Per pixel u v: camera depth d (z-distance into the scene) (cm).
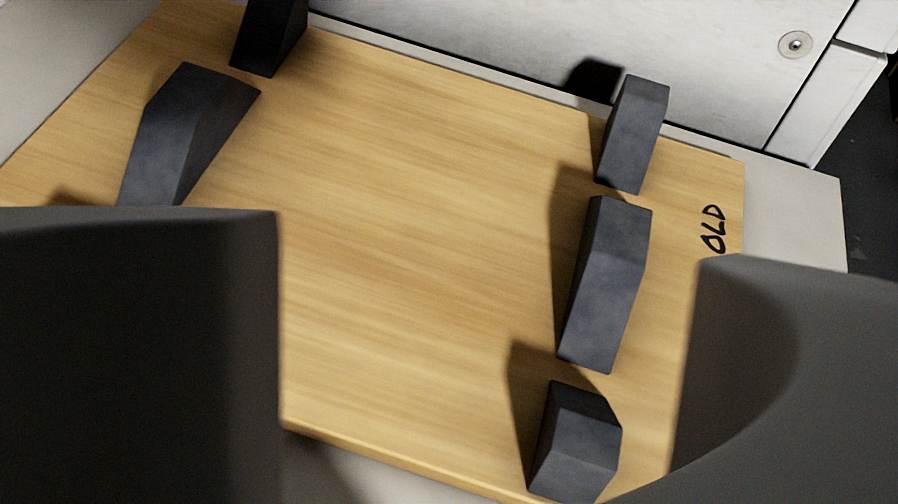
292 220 45.9
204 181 46.6
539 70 63.3
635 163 52.1
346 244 45.4
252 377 8.3
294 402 38.6
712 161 55.8
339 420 38.4
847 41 55.7
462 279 45.3
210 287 6.8
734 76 59.3
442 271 45.4
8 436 5.1
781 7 54.8
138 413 6.3
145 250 6.0
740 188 54.5
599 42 60.2
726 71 59.2
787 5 54.6
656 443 40.6
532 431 39.9
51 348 5.3
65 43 53.9
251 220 7.9
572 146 54.3
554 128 55.2
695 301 6.4
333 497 37.2
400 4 62.3
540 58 62.5
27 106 49.6
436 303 43.9
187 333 6.7
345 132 51.3
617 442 35.4
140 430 6.3
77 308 5.5
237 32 55.9
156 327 6.3
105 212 6.7
